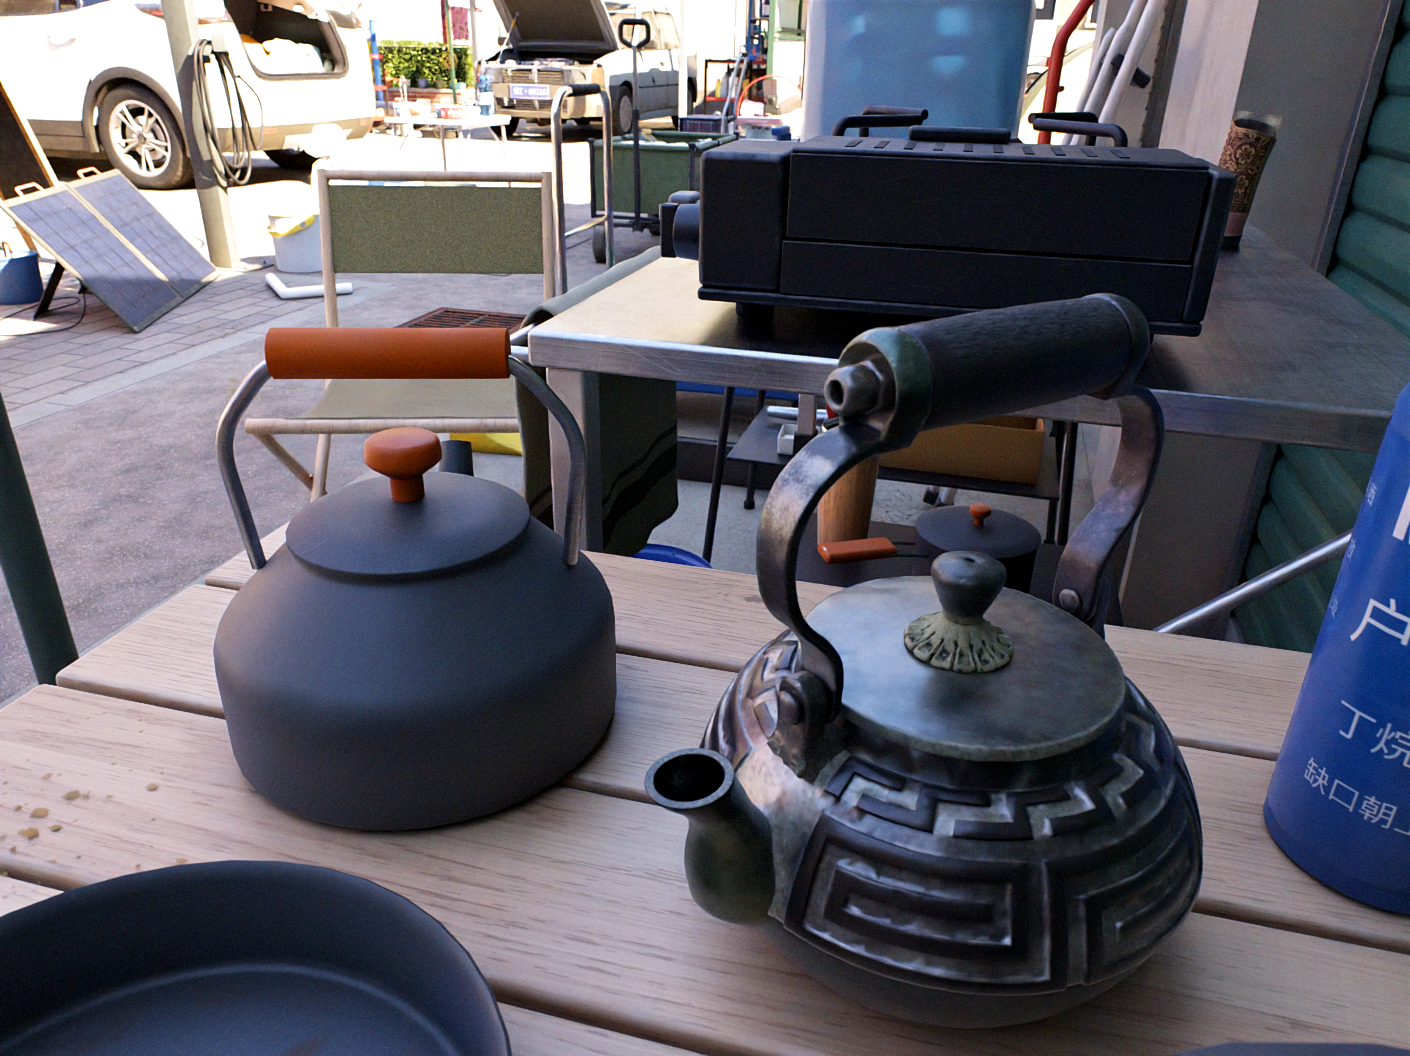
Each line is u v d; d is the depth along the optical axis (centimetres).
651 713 41.4
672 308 63.2
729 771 24.4
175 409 285.0
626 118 1127.3
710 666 45.3
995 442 178.1
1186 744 40.8
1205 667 45.3
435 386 191.5
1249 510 166.4
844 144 57.1
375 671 32.9
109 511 222.7
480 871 33.3
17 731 39.5
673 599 50.0
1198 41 184.3
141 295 375.0
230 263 456.5
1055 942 23.7
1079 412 51.0
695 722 40.9
